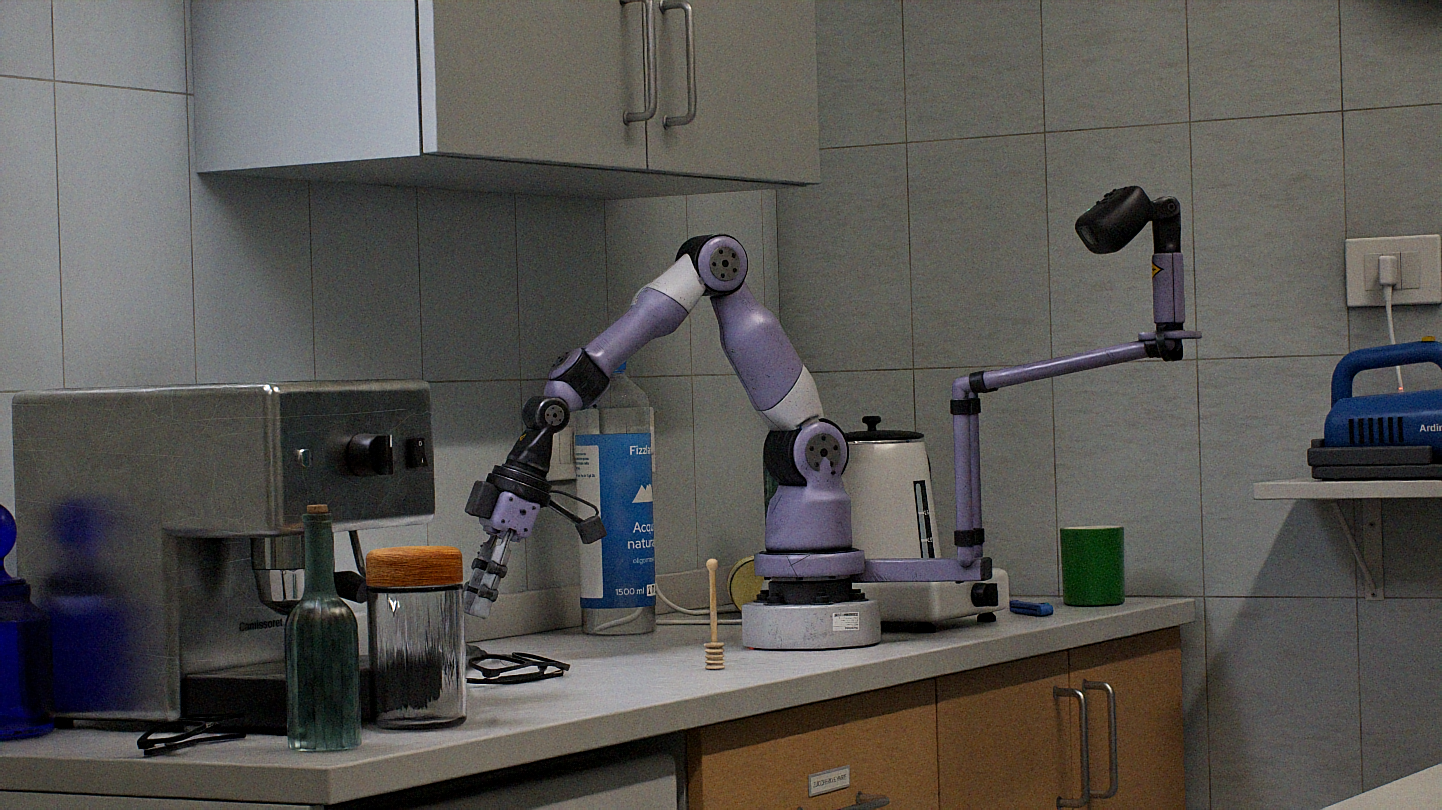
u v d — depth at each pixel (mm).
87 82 3156
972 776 3514
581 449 3732
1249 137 4022
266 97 3249
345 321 3512
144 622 2775
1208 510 4059
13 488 3051
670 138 3536
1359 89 3949
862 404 4302
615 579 3714
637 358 4040
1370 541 3951
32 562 2837
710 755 3024
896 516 3946
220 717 2657
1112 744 3761
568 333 3902
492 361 3758
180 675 2768
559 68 3343
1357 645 3965
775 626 3430
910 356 4264
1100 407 4130
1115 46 4109
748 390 3460
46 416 2826
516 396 3800
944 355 4239
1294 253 3995
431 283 3655
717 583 4168
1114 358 3367
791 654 3385
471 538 3712
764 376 3439
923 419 4257
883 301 4283
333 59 3206
